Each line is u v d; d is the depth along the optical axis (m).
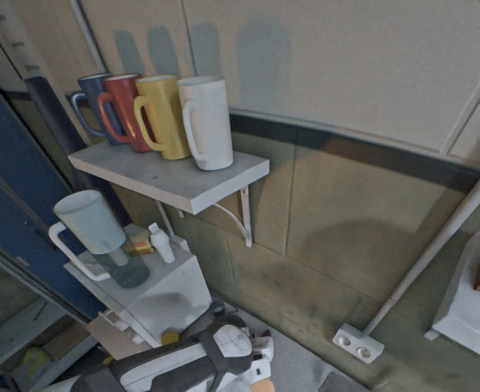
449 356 0.415
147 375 0.172
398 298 0.381
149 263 0.632
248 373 0.413
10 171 0.820
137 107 0.260
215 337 0.258
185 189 0.284
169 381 0.184
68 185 1.052
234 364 0.268
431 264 0.310
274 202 0.402
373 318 0.459
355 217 0.330
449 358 0.418
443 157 0.215
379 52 0.183
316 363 0.764
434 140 0.209
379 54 0.184
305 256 0.465
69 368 1.784
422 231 0.285
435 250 0.278
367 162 0.262
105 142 0.413
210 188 0.283
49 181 0.940
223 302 0.841
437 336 0.389
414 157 0.230
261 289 0.688
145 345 0.812
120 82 0.279
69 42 0.371
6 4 0.379
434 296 0.345
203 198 0.282
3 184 0.826
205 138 0.270
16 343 1.296
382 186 0.274
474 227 0.243
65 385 0.140
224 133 0.274
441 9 0.146
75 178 0.753
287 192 0.369
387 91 0.201
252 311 0.857
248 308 0.858
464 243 0.263
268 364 0.439
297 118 0.269
